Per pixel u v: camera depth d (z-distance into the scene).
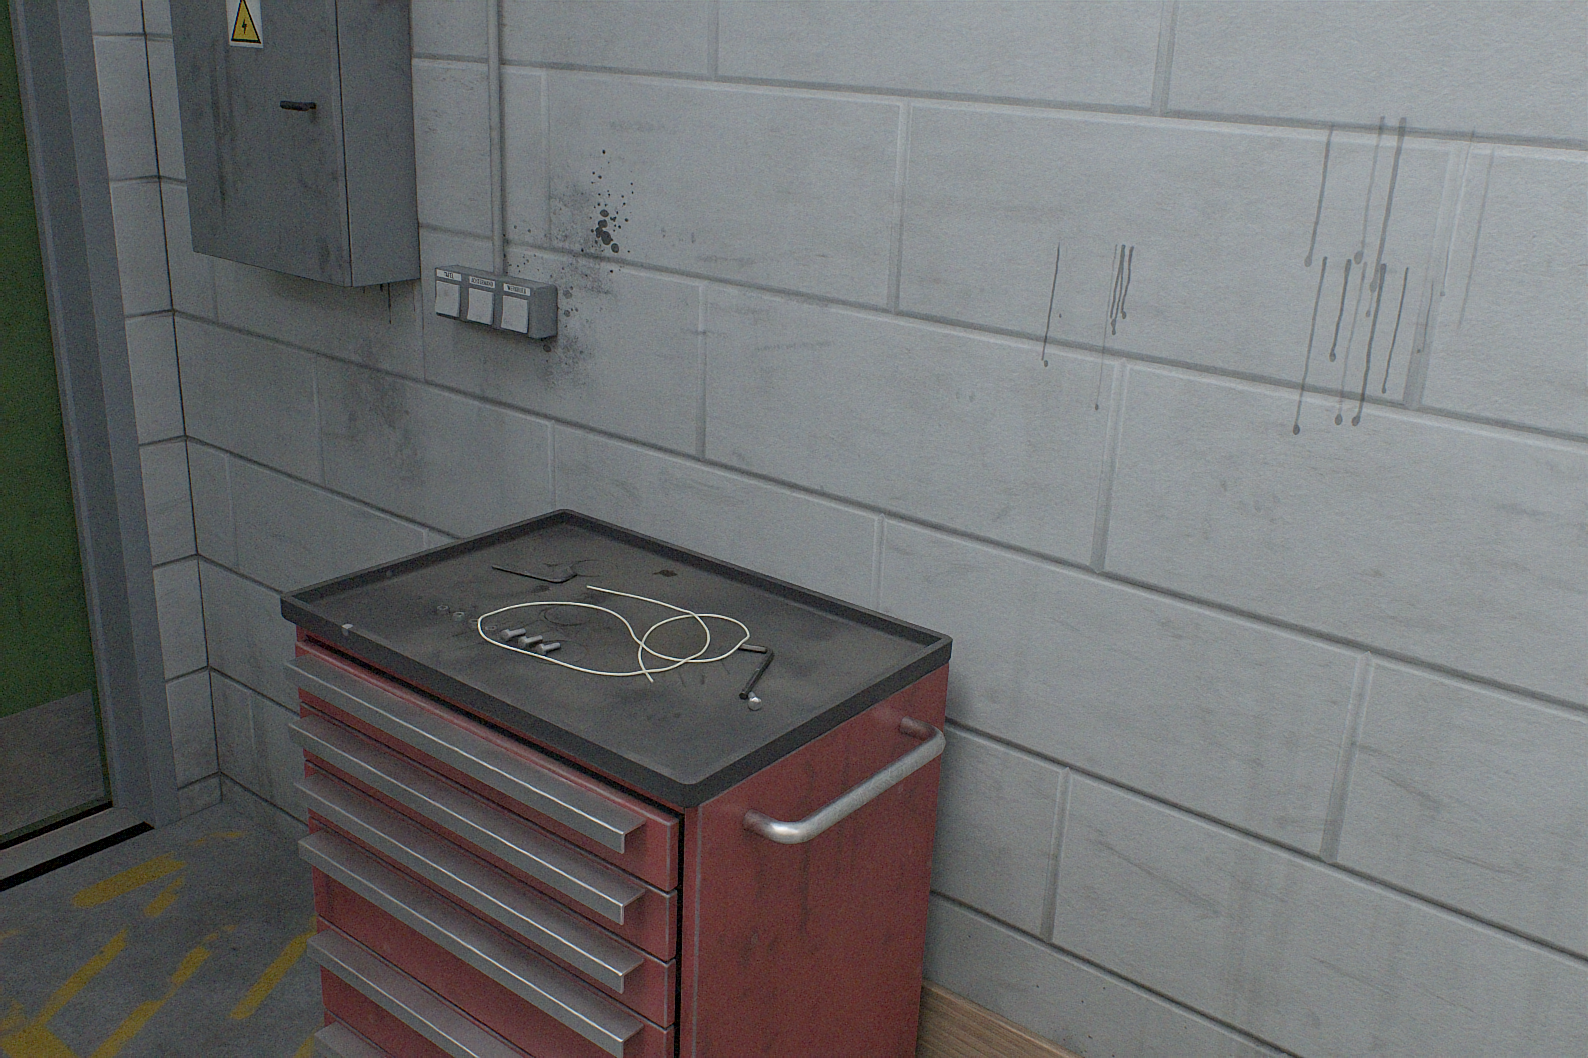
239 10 2.115
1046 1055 1.790
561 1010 1.494
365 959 1.778
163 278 2.681
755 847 1.456
